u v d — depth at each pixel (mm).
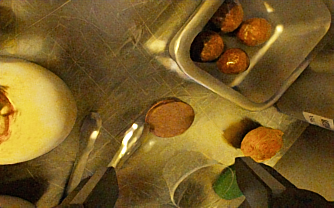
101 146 257
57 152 238
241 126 342
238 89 285
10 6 170
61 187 259
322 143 425
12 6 170
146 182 312
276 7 257
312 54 242
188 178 345
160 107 251
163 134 270
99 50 211
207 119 307
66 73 208
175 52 176
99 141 253
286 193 68
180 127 276
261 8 262
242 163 97
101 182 90
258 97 255
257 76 276
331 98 261
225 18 215
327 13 229
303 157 439
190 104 283
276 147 345
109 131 253
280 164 467
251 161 99
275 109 358
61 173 251
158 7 215
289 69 247
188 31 172
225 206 426
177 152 311
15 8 172
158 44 232
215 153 345
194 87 274
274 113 362
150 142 284
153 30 223
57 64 201
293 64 246
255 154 328
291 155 459
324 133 432
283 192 69
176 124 271
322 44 242
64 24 190
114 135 258
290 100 316
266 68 272
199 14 169
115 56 219
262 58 285
